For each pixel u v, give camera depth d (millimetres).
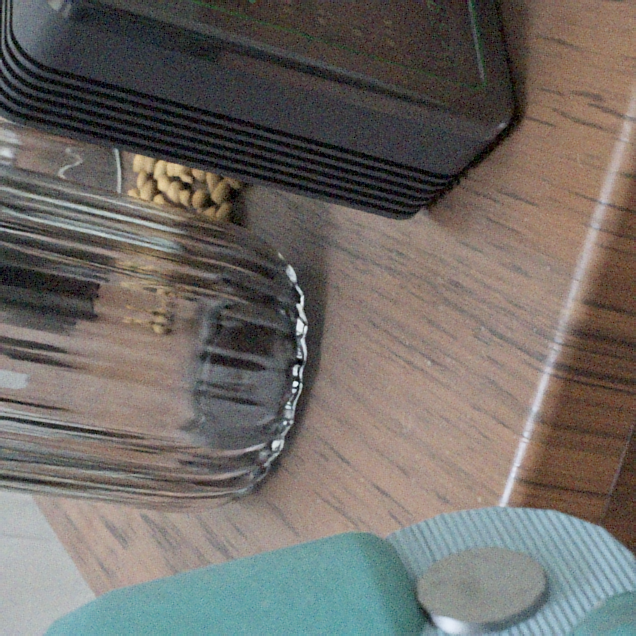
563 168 243
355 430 286
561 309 237
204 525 337
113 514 386
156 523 361
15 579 1539
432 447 261
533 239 246
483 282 257
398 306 280
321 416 298
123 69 232
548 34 254
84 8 219
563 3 251
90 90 237
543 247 243
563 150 244
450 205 271
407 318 276
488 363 251
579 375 238
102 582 384
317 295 309
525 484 240
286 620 65
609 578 66
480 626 64
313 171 260
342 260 303
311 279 313
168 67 232
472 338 256
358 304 294
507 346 247
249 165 256
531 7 260
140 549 366
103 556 387
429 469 261
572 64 246
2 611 1543
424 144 255
